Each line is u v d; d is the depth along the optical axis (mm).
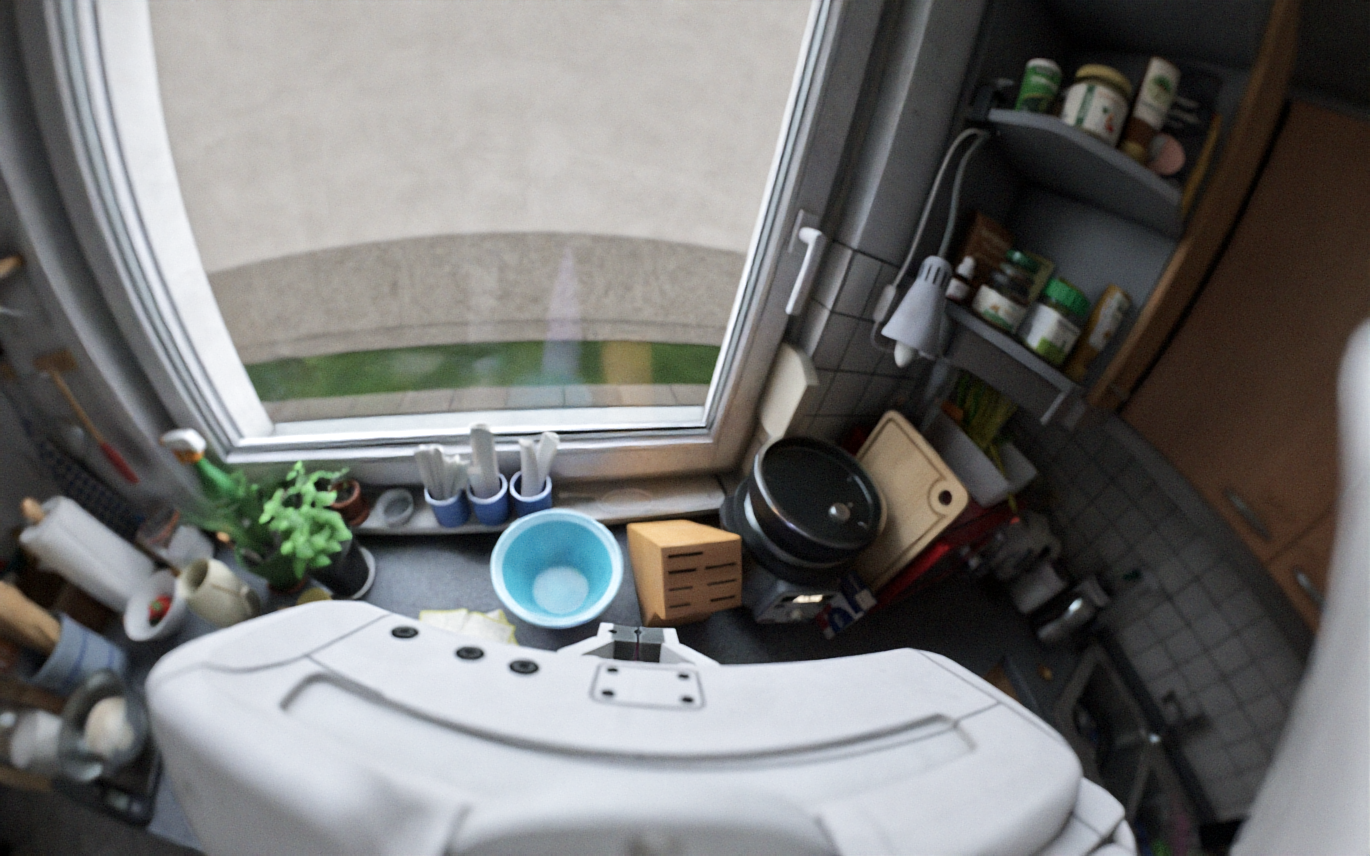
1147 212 171
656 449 681
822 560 452
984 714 50
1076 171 222
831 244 475
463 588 534
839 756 50
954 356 403
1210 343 242
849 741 54
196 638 258
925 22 208
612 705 64
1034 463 897
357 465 505
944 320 407
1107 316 266
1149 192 143
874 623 615
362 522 519
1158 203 143
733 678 80
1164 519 446
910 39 237
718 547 454
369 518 531
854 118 353
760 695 72
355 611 72
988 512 540
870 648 572
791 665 88
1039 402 341
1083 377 343
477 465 549
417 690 52
